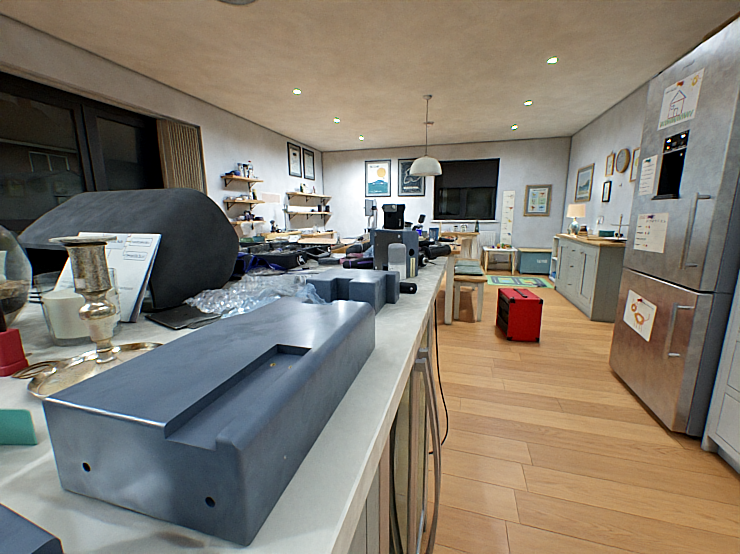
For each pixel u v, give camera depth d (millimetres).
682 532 1067
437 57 2630
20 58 2140
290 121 4436
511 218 5826
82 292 306
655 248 1693
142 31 2242
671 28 2229
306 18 2099
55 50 2317
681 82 1540
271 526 171
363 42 2396
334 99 3588
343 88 3274
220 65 2758
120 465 173
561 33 2286
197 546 160
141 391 188
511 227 5854
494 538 1049
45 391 299
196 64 2739
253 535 161
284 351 255
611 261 3009
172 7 1983
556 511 1144
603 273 3046
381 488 371
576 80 3098
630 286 1925
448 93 3421
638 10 2029
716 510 1146
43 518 176
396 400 314
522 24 2175
